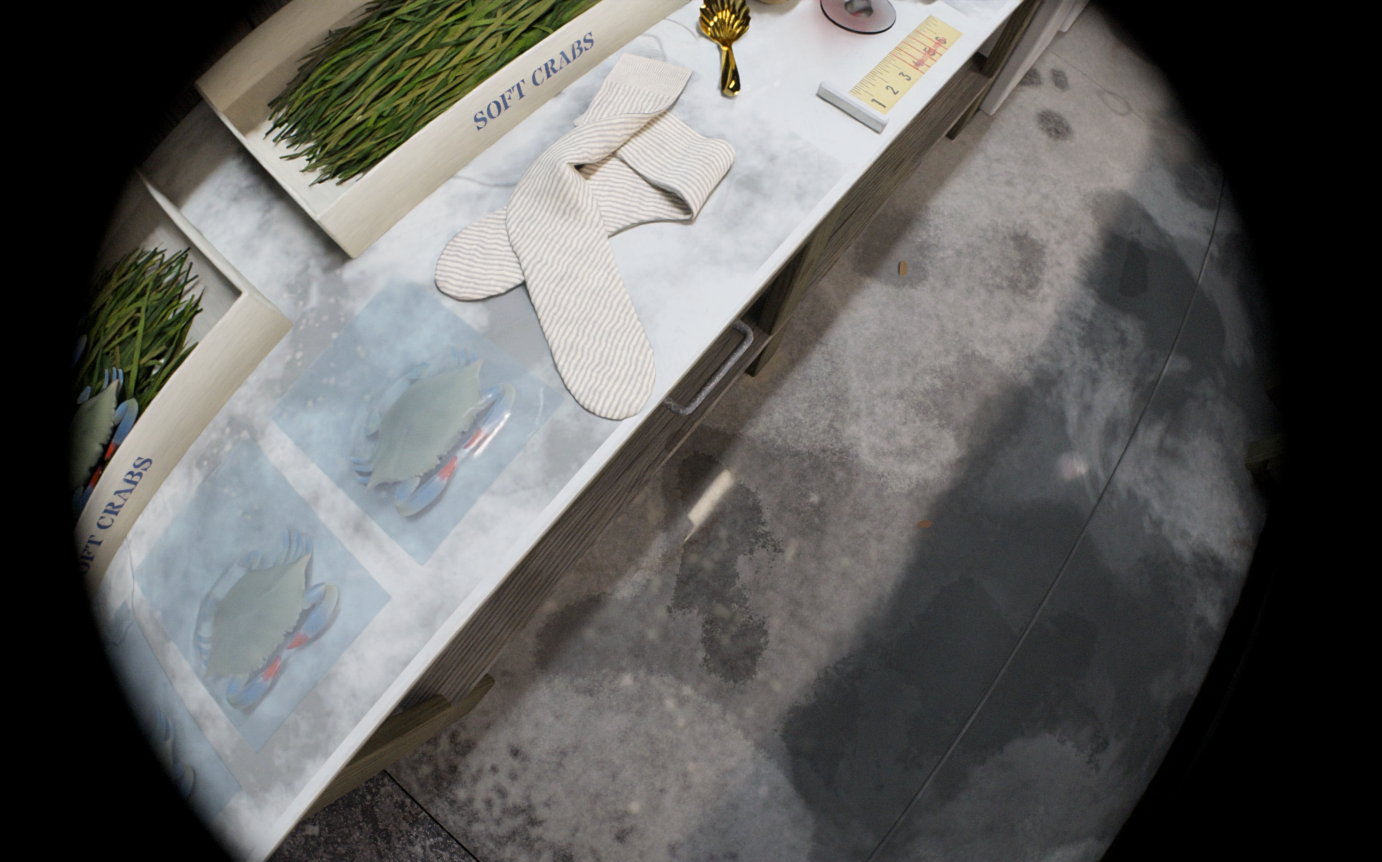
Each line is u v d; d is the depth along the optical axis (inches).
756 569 46.79
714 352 41.54
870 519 47.95
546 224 15.81
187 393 13.35
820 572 46.78
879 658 45.00
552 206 15.76
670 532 47.48
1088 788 42.04
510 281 15.52
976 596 46.30
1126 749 42.76
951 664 44.87
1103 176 58.20
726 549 47.17
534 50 15.43
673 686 44.38
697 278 15.87
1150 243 56.02
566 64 16.78
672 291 15.75
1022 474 49.05
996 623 45.72
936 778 42.53
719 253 16.08
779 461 49.16
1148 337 52.90
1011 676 44.59
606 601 45.99
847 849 41.17
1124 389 51.40
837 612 45.97
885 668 44.80
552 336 15.18
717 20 18.15
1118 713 43.62
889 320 52.76
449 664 35.77
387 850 40.50
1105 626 45.60
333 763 12.48
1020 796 42.06
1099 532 47.74
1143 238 56.15
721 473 48.82
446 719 35.38
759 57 18.12
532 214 15.86
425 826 41.15
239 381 14.75
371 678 13.04
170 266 15.79
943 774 42.61
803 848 41.21
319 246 16.08
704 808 42.00
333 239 14.86
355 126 16.74
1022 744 43.18
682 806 42.02
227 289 15.54
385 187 14.94
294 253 16.02
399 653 13.21
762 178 16.76
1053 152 58.78
